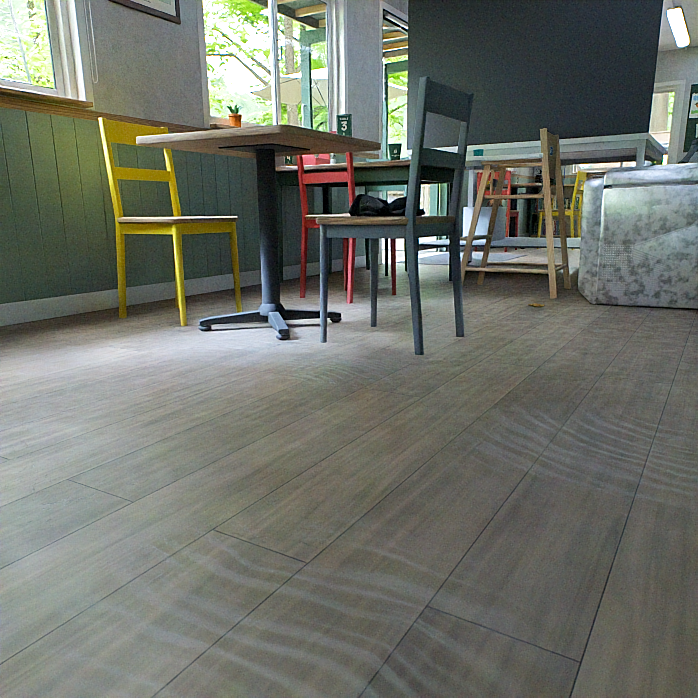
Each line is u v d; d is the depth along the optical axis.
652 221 2.858
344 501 1.018
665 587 0.787
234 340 2.294
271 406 1.515
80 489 1.077
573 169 9.075
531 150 3.823
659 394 1.584
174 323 2.655
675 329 2.412
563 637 0.696
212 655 0.673
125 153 3.069
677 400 1.535
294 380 1.745
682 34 7.162
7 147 2.580
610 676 0.640
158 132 2.872
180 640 0.697
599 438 1.287
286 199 4.211
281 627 0.715
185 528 0.939
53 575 0.825
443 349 2.111
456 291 2.283
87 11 2.831
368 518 0.962
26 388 1.697
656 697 0.614
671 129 8.398
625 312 2.810
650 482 1.082
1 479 1.123
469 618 0.728
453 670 0.648
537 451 1.220
